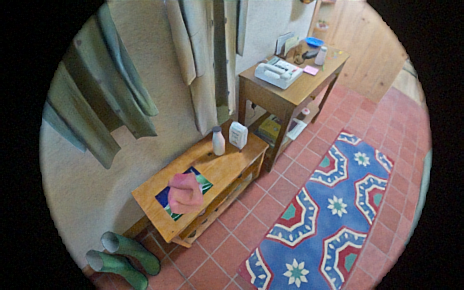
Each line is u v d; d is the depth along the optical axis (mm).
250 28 848
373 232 1158
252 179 1358
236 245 1129
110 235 863
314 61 1078
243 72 972
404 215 1214
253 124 1486
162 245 1113
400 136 1724
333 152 1575
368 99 2084
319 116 1860
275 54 1095
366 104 2020
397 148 1625
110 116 560
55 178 520
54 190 534
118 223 947
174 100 769
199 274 1021
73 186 601
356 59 1900
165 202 833
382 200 1299
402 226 1163
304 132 1720
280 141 1086
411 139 1704
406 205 1264
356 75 2015
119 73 427
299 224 1204
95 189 698
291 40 1050
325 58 1113
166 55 613
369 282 953
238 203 1296
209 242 1136
